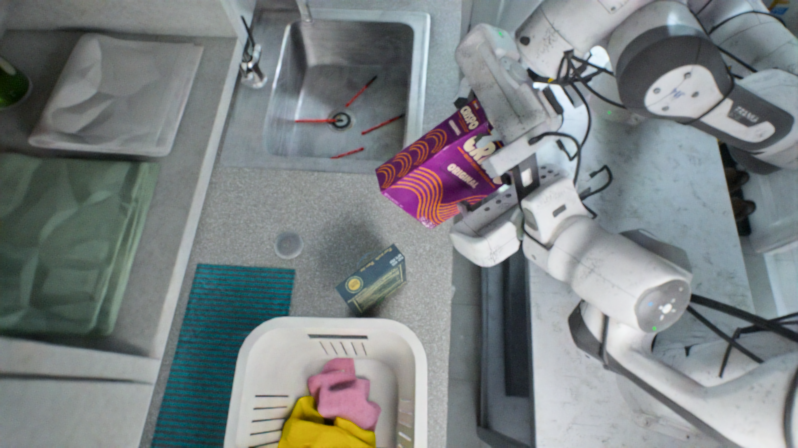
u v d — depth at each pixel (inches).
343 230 40.43
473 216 25.24
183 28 19.88
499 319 65.98
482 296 68.04
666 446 33.50
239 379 28.40
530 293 38.28
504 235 23.46
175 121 18.26
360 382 33.85
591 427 34.15
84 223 16.51
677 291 17.74
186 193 17.22
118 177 17.20
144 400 14.76
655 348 34.03
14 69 18.63
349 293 30.61
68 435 11.58
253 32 49.48
